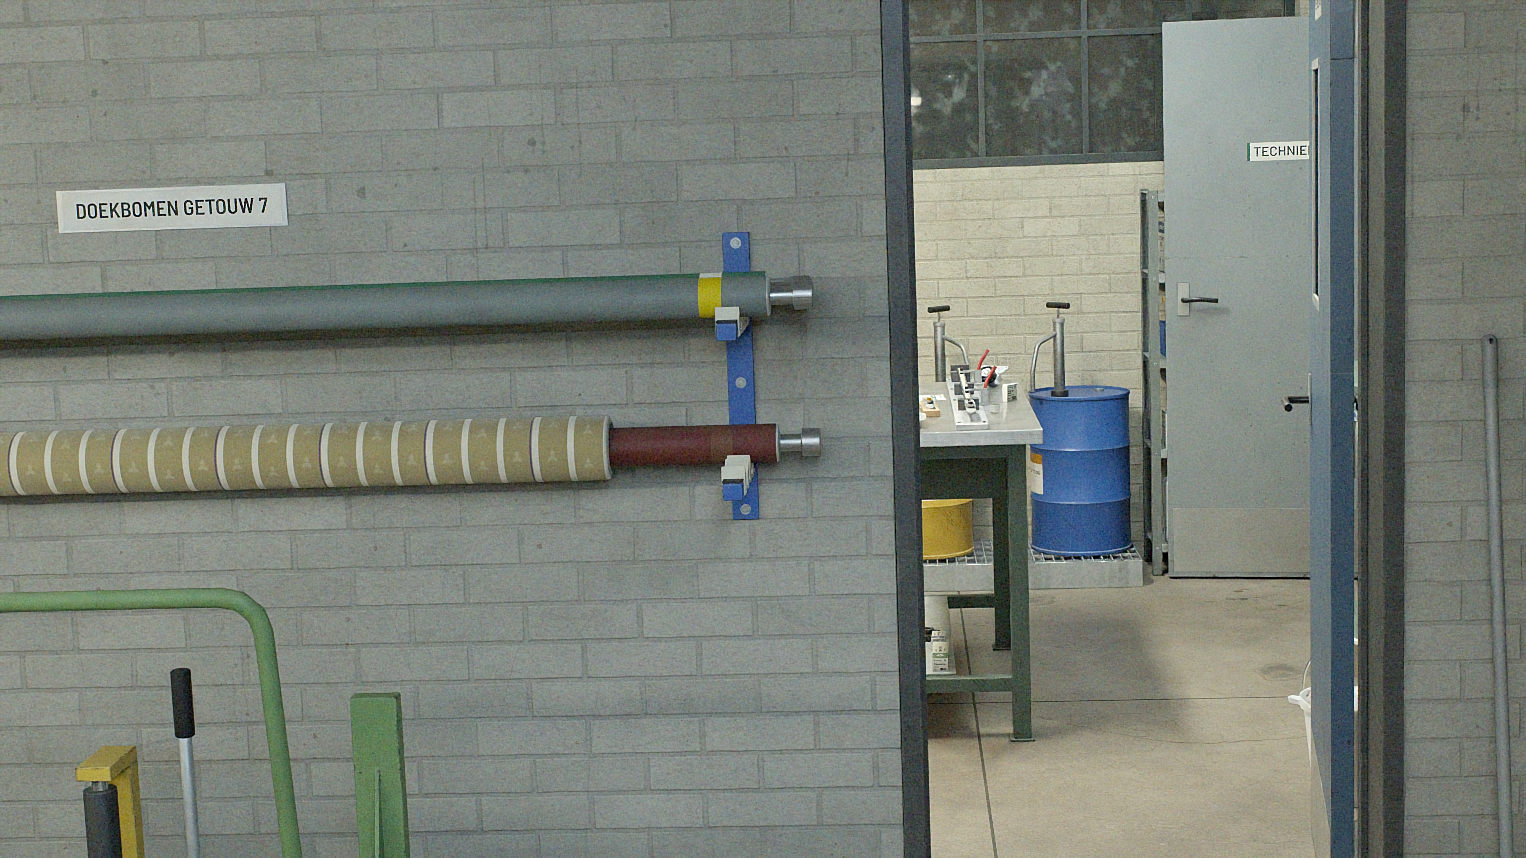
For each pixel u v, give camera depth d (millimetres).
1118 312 8360
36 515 4163
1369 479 4104
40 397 4132
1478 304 3946
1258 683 6559
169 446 3989
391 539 4127
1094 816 5349
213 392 4110
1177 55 7846
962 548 8191
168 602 3318
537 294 3795
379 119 4021
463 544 4120
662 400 4060
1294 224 7845
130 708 4204
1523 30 3877
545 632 4134
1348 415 4196
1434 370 3967
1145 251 8318
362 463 3963
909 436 4029
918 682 4091
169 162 4056
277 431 3993
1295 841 5110
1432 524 4004
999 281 8372
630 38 3974
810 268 4010
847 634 4099
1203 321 7957
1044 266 8353
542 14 3977
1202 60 7831
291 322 3829
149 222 4070
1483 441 3978
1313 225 4788
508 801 4183
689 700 4134
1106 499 8084
